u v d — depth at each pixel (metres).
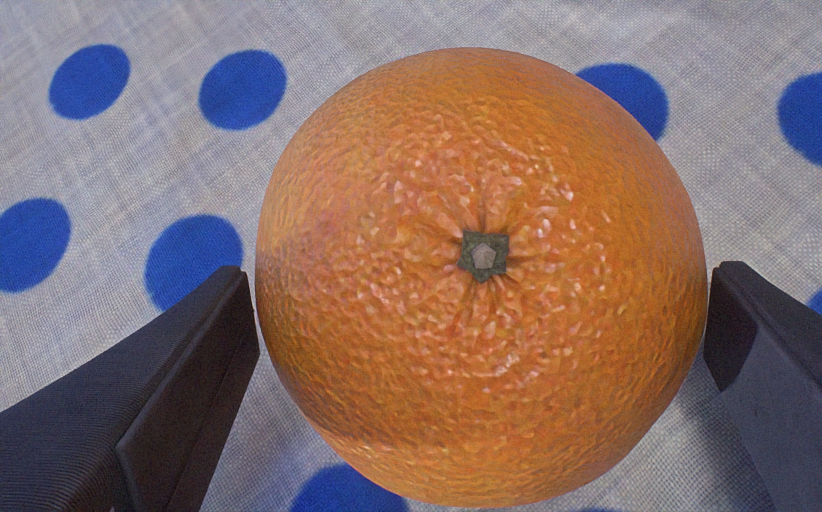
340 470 0.135
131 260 0.165
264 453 0.139
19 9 0.211
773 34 0.160
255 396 0.145
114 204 0.173
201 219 0.166
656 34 0.166
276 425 0.141
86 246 0.169
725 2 0.166
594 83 0.163
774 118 0.151
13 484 0.062
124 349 0.084
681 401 0.130
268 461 0.138
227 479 0.138
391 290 0.078
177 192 0.171
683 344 0.083
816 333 0.078
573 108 0.088
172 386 0.079
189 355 0.084
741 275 0.094
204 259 0.161
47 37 0.204
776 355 0.079
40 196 0.178
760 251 0.139
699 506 0.122
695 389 0.130
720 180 0.147
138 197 0.172
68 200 0.176
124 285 0.162
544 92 0.089
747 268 0.095
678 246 0.084
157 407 0.075
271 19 0.191
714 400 0.129
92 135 0.184
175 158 0.176
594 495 0.125
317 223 0.085
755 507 0.120
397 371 0.078
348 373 0.081
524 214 0.079
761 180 0.145
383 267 0.079
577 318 0.076
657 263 0.080
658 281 0.080
